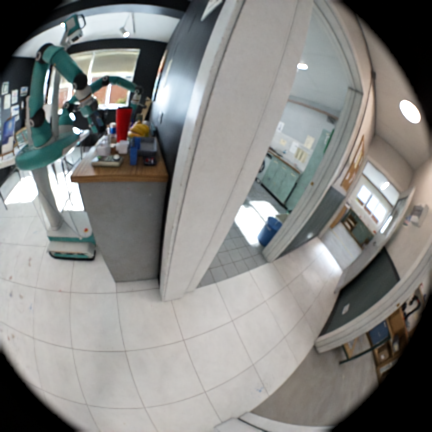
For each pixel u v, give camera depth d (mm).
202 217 467
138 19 714
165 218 646
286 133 3094
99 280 855
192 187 374
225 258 1454
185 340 758
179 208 412
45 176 546
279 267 1549
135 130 768
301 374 513
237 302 1098
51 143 385
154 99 1565
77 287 715
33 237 700
